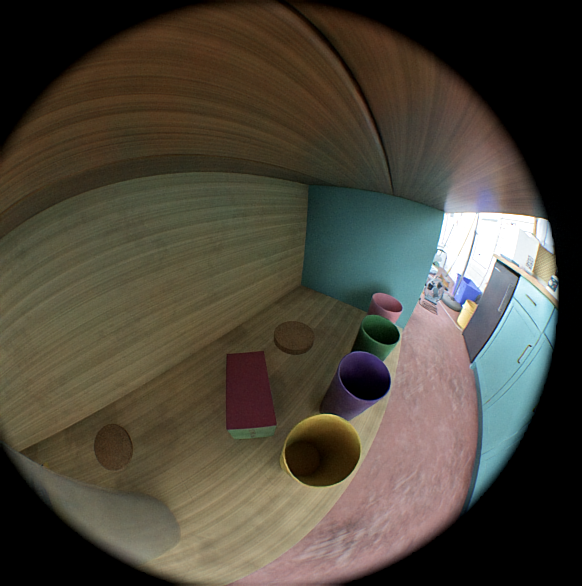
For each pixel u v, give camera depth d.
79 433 0.125
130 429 0.184
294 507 0.102
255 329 0.432
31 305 0.081
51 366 0.112
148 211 0.191
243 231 0.341
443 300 1.331
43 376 0.095
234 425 0.170
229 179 0.264
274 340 0.390
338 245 0.466
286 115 0.061
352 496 0.266
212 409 0.250
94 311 0.173
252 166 0.215
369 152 0.093
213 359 0.348
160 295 0.257
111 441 0.145
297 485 0.134
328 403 0.203
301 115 0.059
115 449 0.136
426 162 0.060
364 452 0.159
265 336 0.410
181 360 0.338
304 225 0.507
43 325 0.102
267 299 0.502
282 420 0.234
